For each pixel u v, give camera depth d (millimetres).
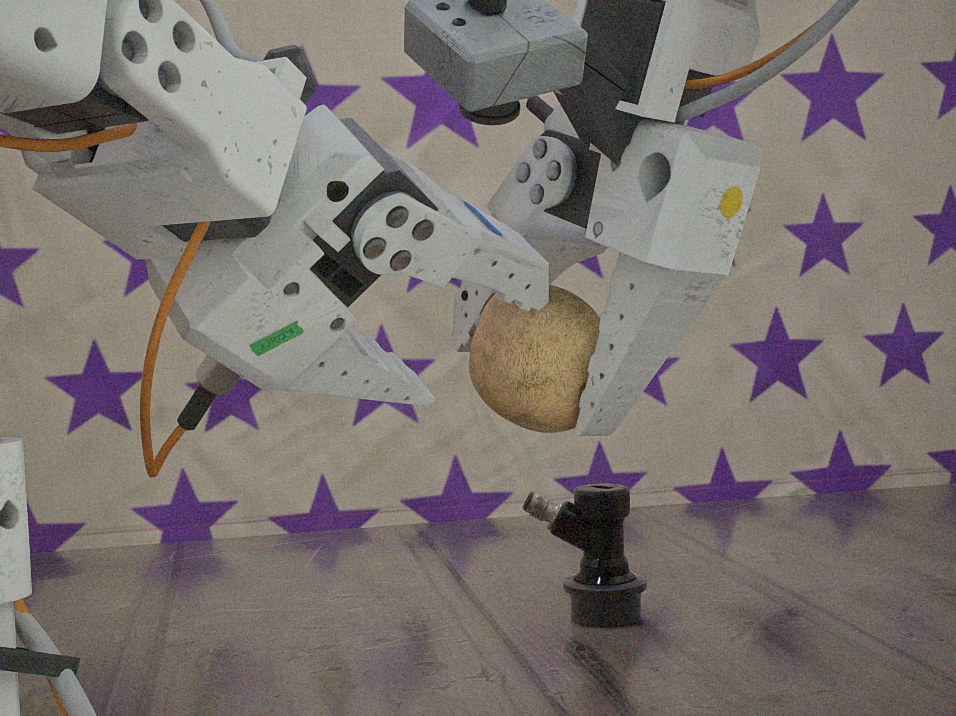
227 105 269
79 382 746
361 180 310
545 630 536
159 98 253
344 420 778
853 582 598
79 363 746
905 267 846
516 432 800
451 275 335
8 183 733
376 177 312
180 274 299
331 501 779
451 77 317
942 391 856
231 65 270
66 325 743
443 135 781
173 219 295
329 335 330
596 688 457
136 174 279
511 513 802
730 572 627
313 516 777
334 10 764
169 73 259
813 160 829
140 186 282
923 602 558
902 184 842
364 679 478
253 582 647
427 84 777
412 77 775
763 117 821
